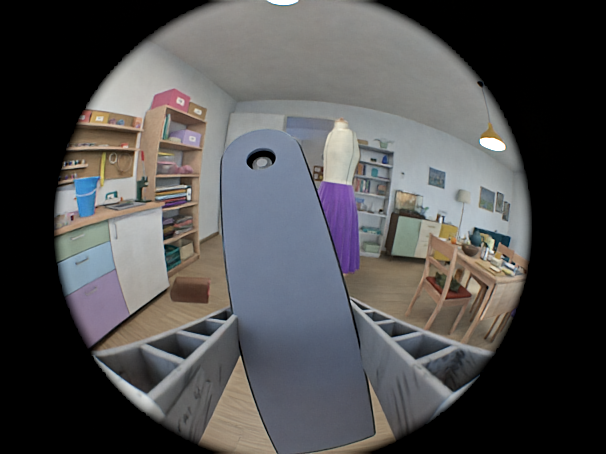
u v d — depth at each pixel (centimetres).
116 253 93.6
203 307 151.6
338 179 133.4
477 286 202.0
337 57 155.8
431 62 102.3
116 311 87.2
